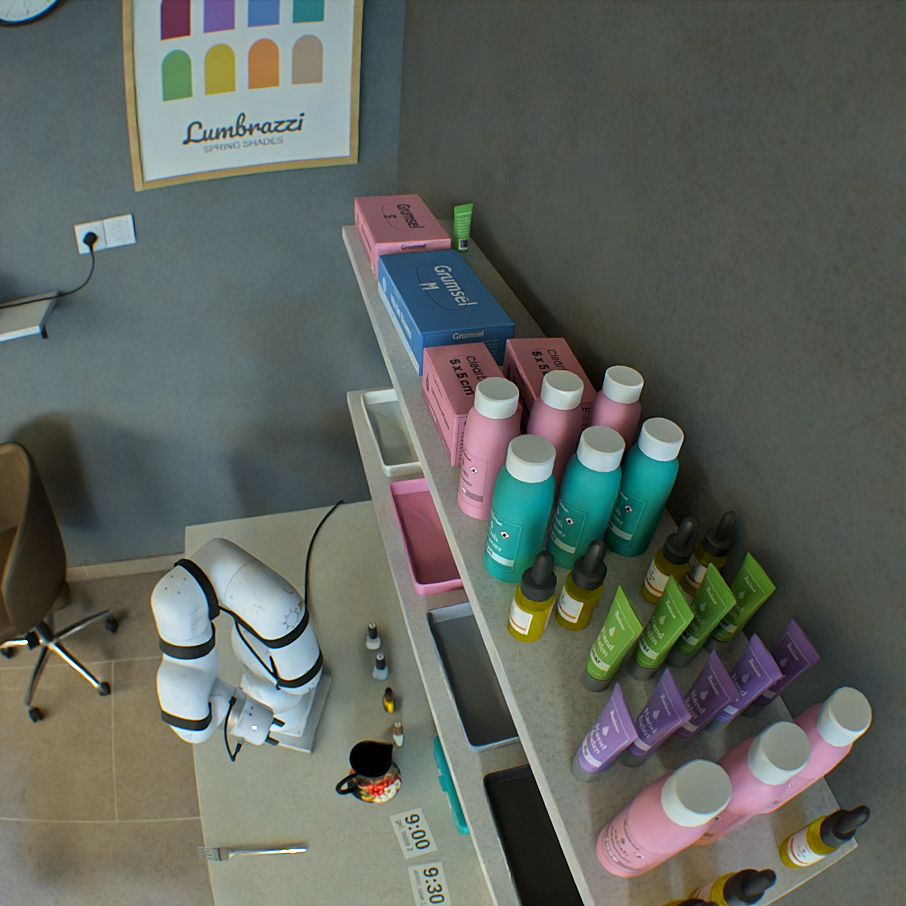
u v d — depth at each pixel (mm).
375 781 962
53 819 1448
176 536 2187
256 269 1627
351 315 1815
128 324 1601
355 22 1221
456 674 845
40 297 1424
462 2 883
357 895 884
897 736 312
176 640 764
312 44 1242
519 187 816
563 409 511
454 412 578
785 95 336
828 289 351
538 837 671
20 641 1795
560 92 646
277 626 779
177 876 1416
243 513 2209
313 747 1098
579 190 657
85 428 1770
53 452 1782
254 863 904
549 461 438
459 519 566
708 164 440
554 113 673
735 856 340
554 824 379
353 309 1803
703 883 326
